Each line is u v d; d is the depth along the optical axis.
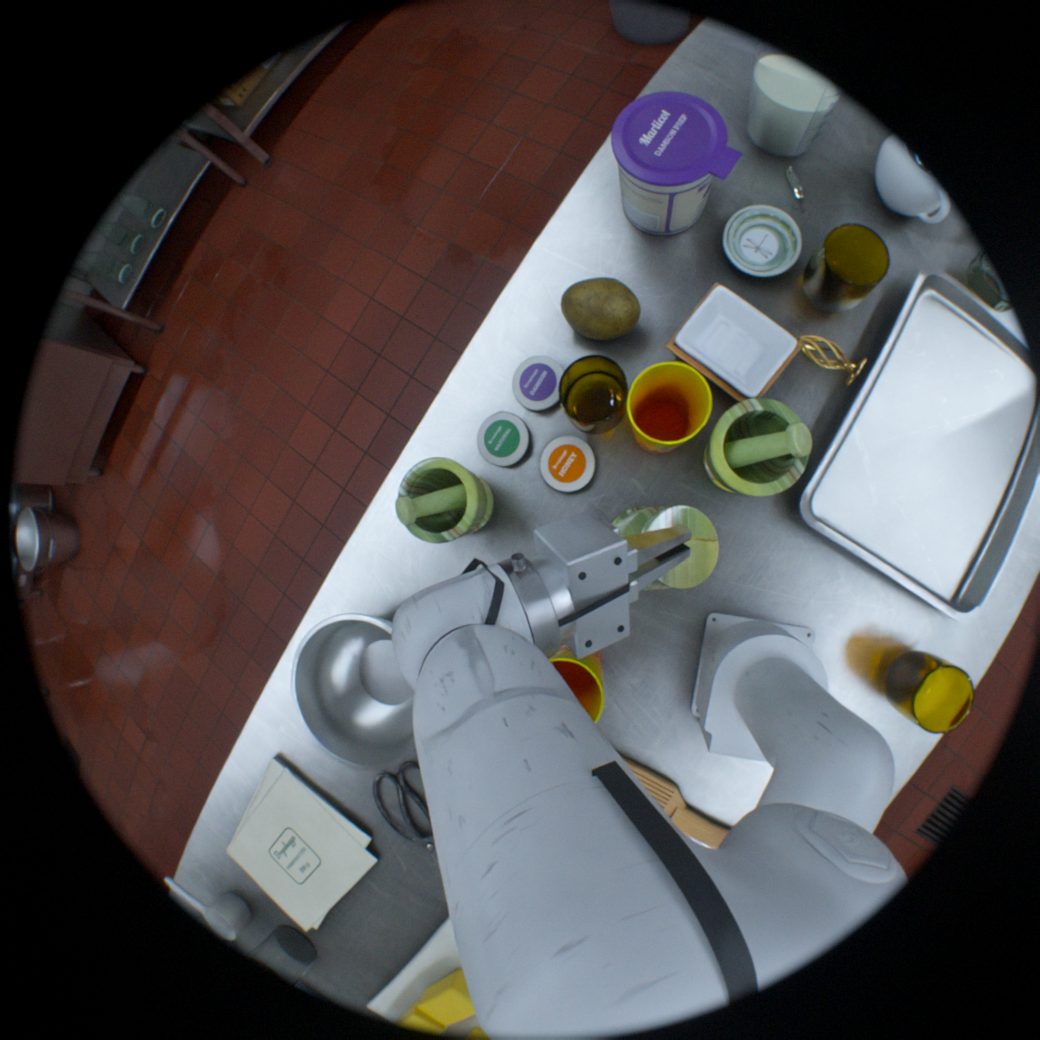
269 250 1.701
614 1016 0.078
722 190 0.545
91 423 1.687
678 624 0.554
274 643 1.670
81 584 1.929
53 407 1.461
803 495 0.498
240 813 0.691
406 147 1.582
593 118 1.438
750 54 0.532
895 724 0.497
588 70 1.442
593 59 1.438
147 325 1.740
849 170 0.509
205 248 1.778
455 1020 0.545
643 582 0.364
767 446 0.444
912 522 0.497
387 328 1.583
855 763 0.265
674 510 0.454
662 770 0.555
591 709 0.485
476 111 1.526
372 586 0.638
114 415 1.880
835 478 0.516
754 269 0.526
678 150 0.445
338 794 0.650
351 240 1.621
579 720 0.174
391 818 0.631
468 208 1.526
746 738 0.465
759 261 0.528
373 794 0.637
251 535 1.695
